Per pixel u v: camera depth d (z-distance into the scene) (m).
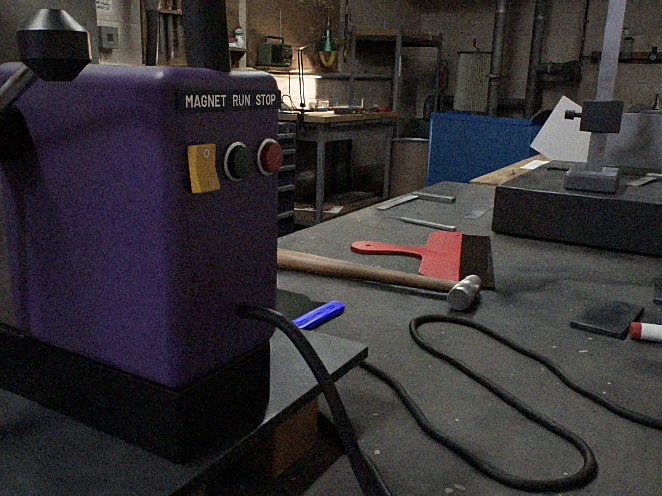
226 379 0.350
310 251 0.914
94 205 0.311
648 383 0.541
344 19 5.185
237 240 0.331
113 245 0.310
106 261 0.316
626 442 0.450
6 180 0.343
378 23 5.710
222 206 0.316
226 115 0.307
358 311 0.685
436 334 0.630
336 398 0.314
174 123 0.280
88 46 0.243
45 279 0.344
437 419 0.472
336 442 0.438
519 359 0.580
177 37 3.592
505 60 6.181
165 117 0.278
